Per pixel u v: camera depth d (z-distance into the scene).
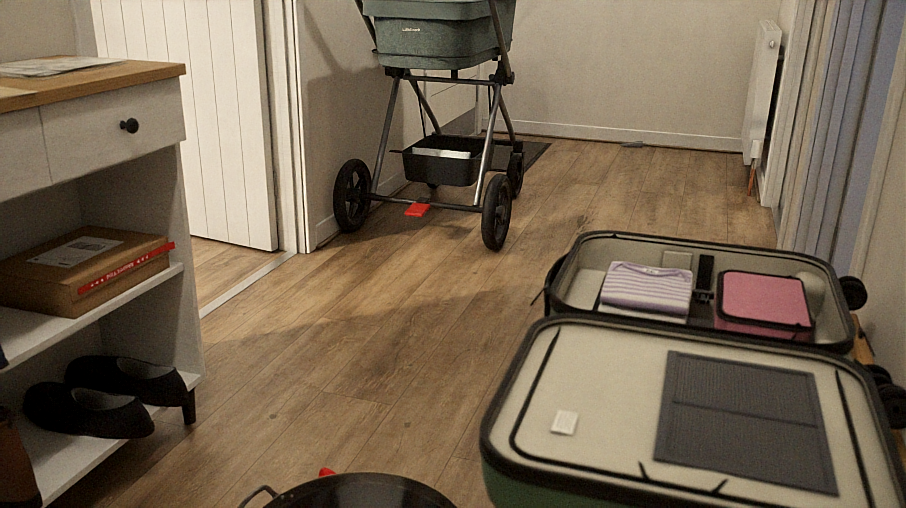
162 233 1.643
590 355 0.965
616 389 0.893
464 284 2.551
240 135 2.660
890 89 1.309
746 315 1.072
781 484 0.736
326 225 2.880
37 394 1.545
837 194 2.217
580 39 4.425
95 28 2.792
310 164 2.701
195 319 1.698
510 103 4.676
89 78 1.311
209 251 2.783
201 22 2.576
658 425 0.820
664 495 0.702
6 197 1.168
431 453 1.684
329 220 2.898
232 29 2.531
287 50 2.531
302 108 2.597
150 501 1.519
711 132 4.381
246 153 2.673
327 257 2.752
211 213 2.836
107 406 1.565
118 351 1.801
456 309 2.370
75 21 1.631
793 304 1.108
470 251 2.836
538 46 4.510
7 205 1.508
